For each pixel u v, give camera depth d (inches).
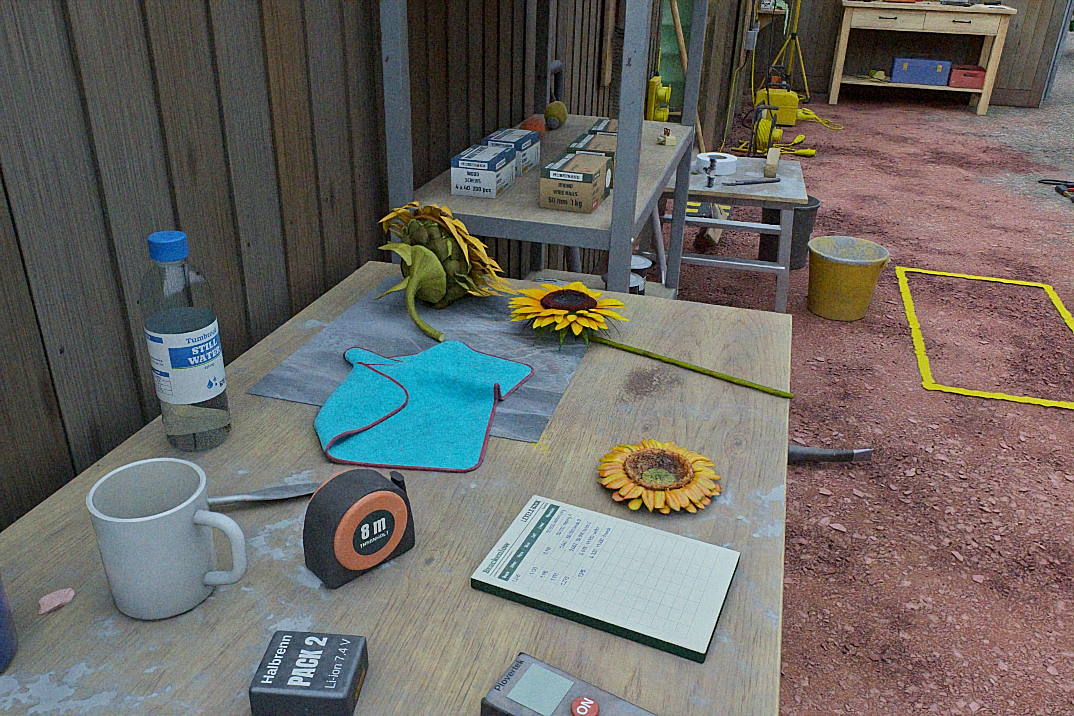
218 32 38.15
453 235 45.26
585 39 107.30
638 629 25.14
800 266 155.53
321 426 34.48
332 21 47.79
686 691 23.72
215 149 39.41
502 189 58.70
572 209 55.30
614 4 115.46
